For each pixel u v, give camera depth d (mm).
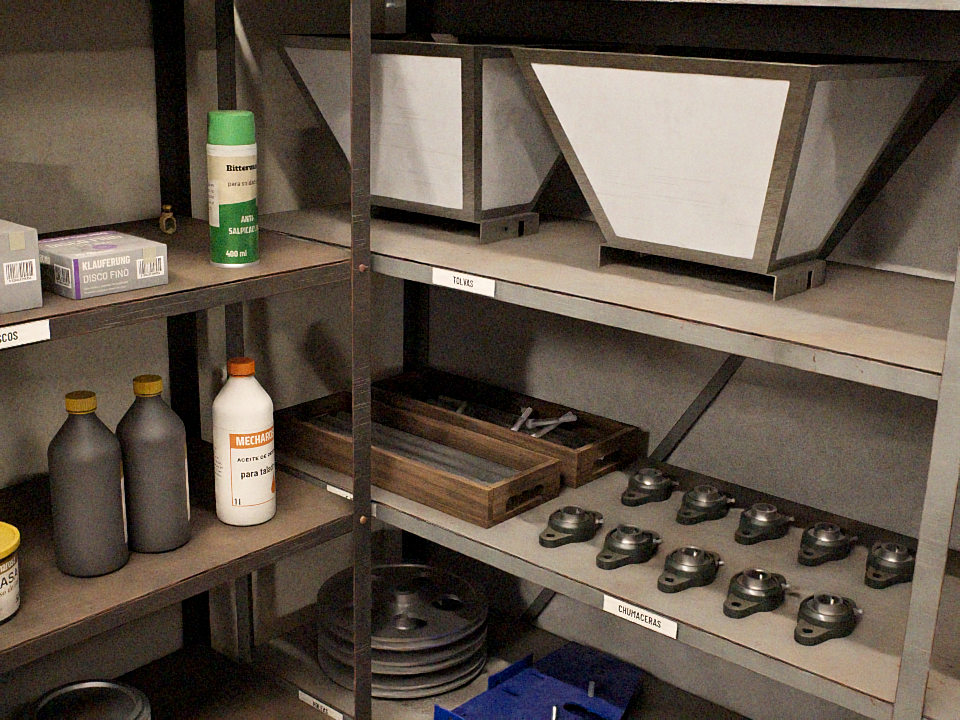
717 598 1546
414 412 2091
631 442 1984
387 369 2428
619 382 2053
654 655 2122
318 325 2275
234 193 1564
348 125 1843
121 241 1490
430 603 2112
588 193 1604
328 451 1933
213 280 1518
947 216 1630
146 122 1904
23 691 1945
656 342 1986
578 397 2118
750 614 1503
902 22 1616
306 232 1844
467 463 1879
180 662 2118
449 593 2150
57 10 1750
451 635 2023
